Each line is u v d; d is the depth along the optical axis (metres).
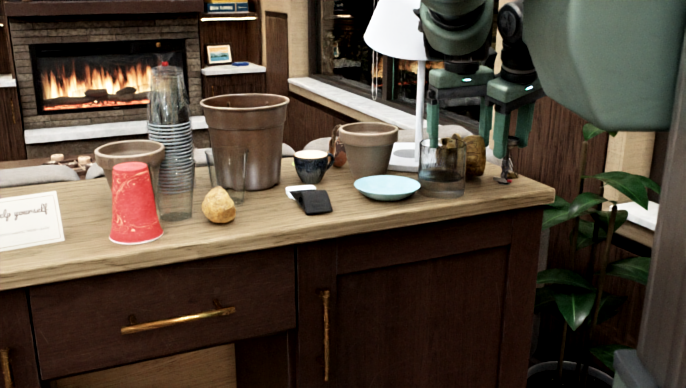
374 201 1.212
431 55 0.932
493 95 1.195
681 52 0.536
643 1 0.525
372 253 1.179
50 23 4.087
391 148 1.312
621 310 1.934
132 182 1.005
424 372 1.312
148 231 1.029
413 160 1.414
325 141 1.754
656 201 1.915
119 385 1.484
